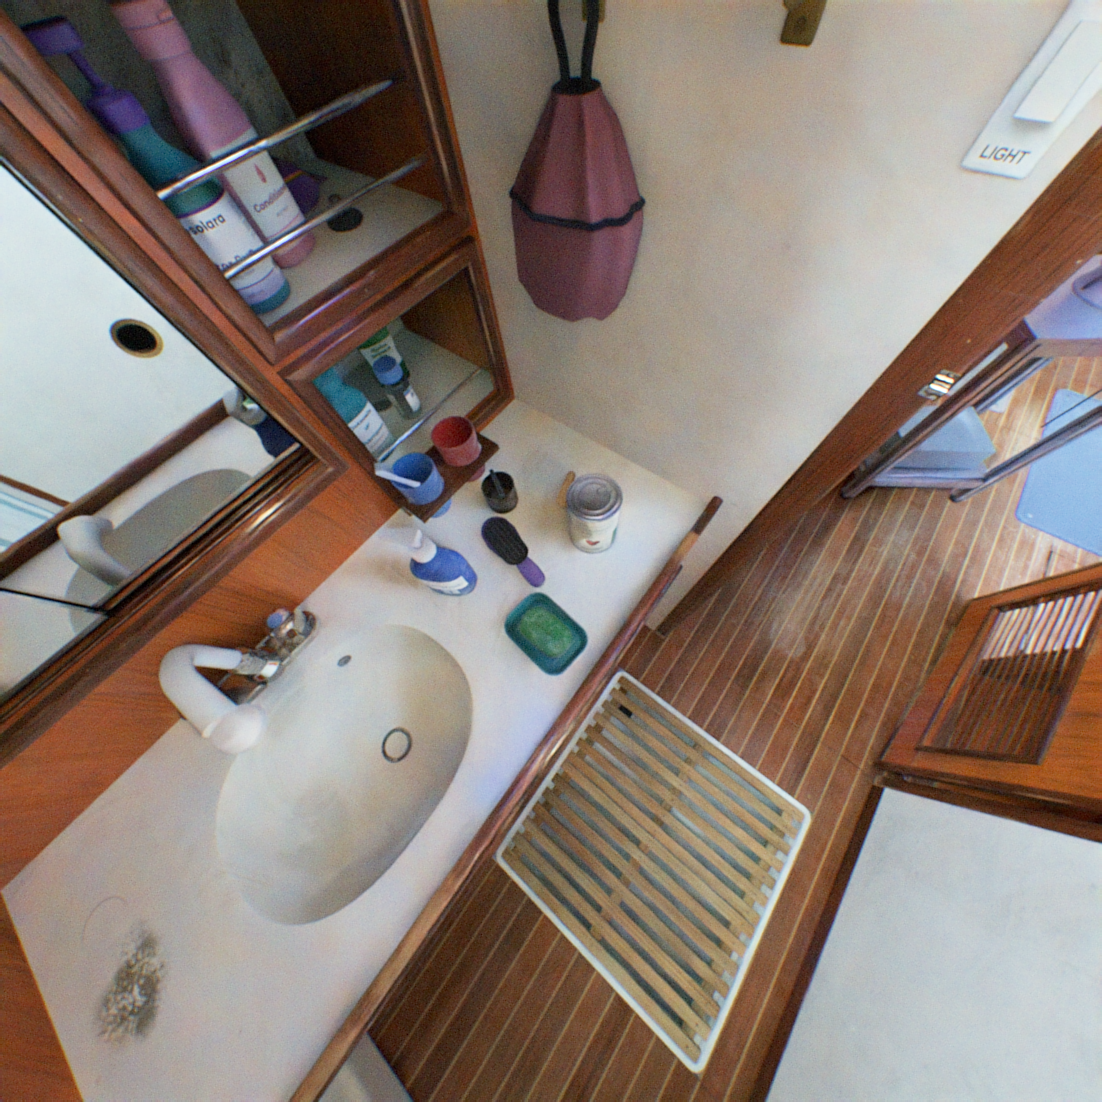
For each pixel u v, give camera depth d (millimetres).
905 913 816
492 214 437
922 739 1024
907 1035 688
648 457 601
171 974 399
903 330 286
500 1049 931
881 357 307
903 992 733
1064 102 177
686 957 978
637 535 579
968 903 727
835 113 228
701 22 234
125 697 434
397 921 404
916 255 252
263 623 534
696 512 588
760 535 566
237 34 450
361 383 719
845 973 851
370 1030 961
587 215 305
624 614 528
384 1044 949
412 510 561
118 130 276
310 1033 372
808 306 312
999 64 186
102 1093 365
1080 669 810
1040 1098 521
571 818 1122
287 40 436
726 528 614
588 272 346
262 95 487
